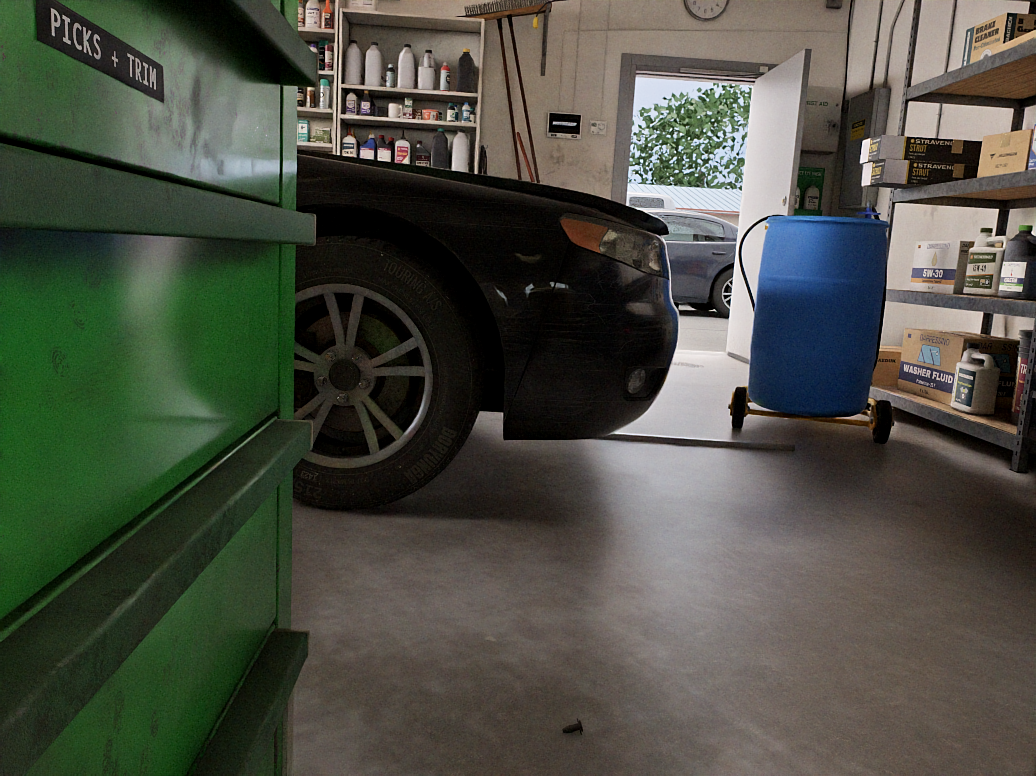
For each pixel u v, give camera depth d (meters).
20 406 0.262
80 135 0.293
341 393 2.060
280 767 0.674
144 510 0.382
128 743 0.362
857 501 2.459
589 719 1.209
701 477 2.633
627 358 2.055
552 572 1.765
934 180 3.683
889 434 3.252
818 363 3.357
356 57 5.553
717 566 1.857
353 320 2.023
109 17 0.311
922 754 1.169
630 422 2.211
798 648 1.476
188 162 0.401
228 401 0.485
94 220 0.250
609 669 1.360
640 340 2.068
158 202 0.299
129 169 0.343
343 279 1.980
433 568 1.749
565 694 1.274
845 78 5.951
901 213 5.102
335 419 2.134
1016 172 3.046
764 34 5.913
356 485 2.055
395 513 2.098
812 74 5.976
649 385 2.227
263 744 0.502
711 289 10.936
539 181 5.846
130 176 0.275
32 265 0.265
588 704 1.249
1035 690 1.373
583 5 5.820
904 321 5.003
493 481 2.446
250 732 0.496
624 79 5.907
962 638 1.557
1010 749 1.194
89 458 0.312
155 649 0.388
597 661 1.385
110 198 0.260
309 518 2.022
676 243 10.727
